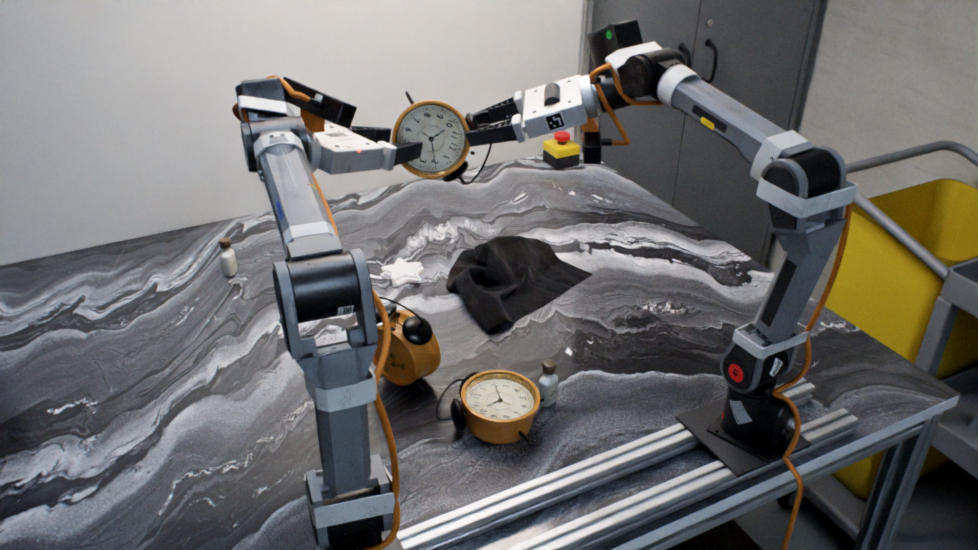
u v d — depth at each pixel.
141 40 1.596
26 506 1.135
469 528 1.083
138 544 1.082
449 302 1.574
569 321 1.524
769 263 2.948
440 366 1.407
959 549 2.001
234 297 1.581
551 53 2.042
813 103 2.606
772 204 1.007
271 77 1.049
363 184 1.969
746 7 2.311
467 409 1.232
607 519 1.086
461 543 1.089
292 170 0.903
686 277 1.659
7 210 1.627
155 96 1.656
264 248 1.741
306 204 0.849
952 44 2.154
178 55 1.640
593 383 1.372
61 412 1.299
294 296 0.756
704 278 1.656
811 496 2.164
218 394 1.339
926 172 2.307
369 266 1.683
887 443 1.340
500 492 1.165
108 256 1.707
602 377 1.386
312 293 0.758
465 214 1.881
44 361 1.408
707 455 1.232
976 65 2.110
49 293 1.587
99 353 1.428
